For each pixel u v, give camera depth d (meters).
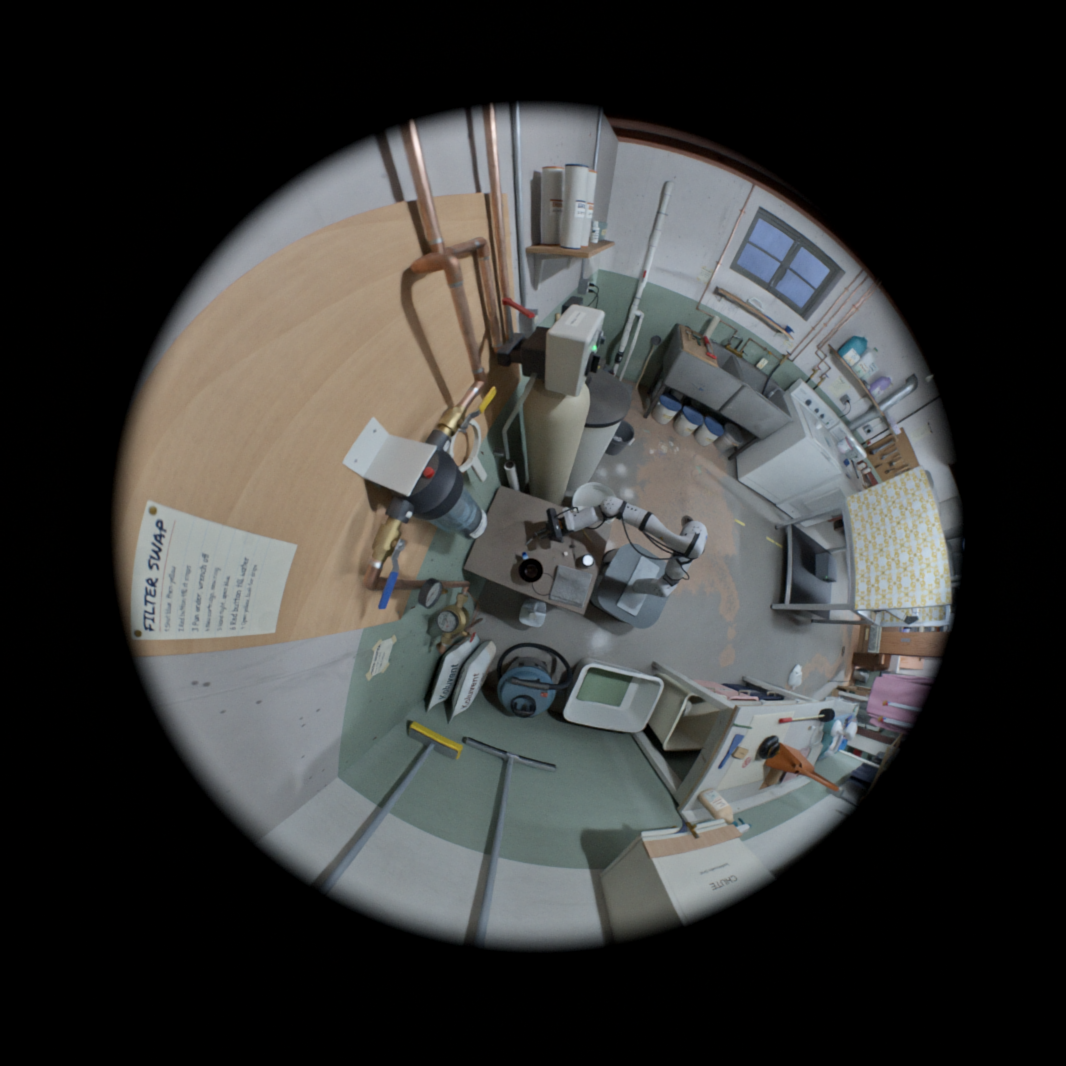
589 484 1.322
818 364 0.677
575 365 0.405
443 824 0.272
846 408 0.714
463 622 0.727
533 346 0.427
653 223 0.537
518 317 0.537
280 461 0.150
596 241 0.403
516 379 0.721
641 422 1.897
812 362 0.714
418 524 0.507
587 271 0.863
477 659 1.012
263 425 0.114
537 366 0.474
